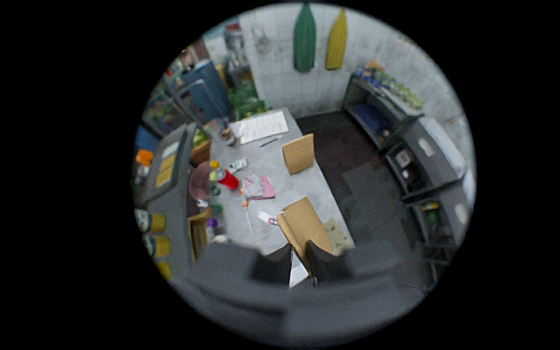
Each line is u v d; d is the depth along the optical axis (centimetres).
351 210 123.6
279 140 62.1
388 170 146.0
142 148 103.9
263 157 57.5
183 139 42.3
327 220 45.4
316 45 84.6
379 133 150.0
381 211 121.7
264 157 57.5
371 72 107.6
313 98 157.1
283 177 53.1
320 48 88.7
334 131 172.5
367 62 113.1
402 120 90.7
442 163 63.4
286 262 7.3
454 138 66.5
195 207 118.4
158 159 38.9
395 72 101.7
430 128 88.9
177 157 36.6
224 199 47.9
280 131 64.4
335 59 100.2
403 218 116.8
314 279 7.1
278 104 146.8
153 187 32.6
